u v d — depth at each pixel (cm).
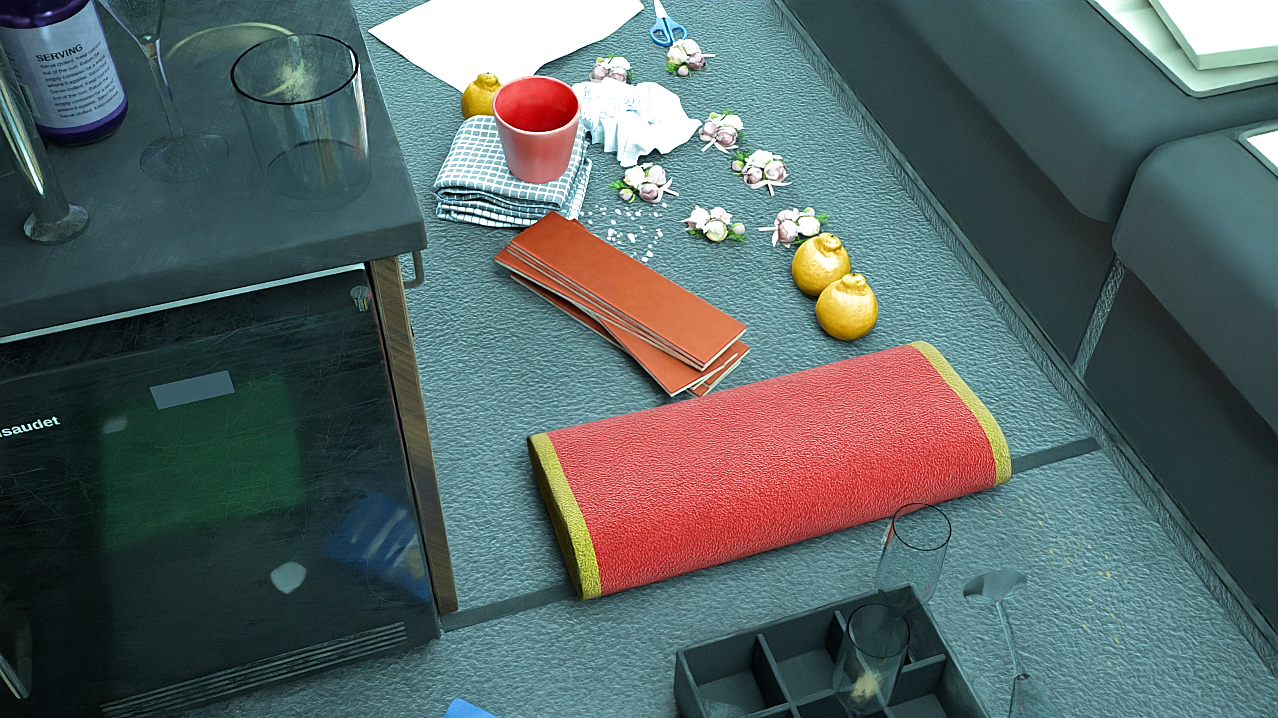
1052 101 121.7
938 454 125.2
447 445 133.6
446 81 179.8
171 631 100.4
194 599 98.6
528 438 129.7
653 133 168.6
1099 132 115.9
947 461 125.2
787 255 155.3
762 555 124.4
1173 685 115.1
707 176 165.9
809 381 133.8
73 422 81.8
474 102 167.7
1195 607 120.9
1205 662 116.8
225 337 81.0
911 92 155.8
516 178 154.8
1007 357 143.7
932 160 154.6
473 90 167.9
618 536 117.6
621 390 139.4
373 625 109.0
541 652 116.6
